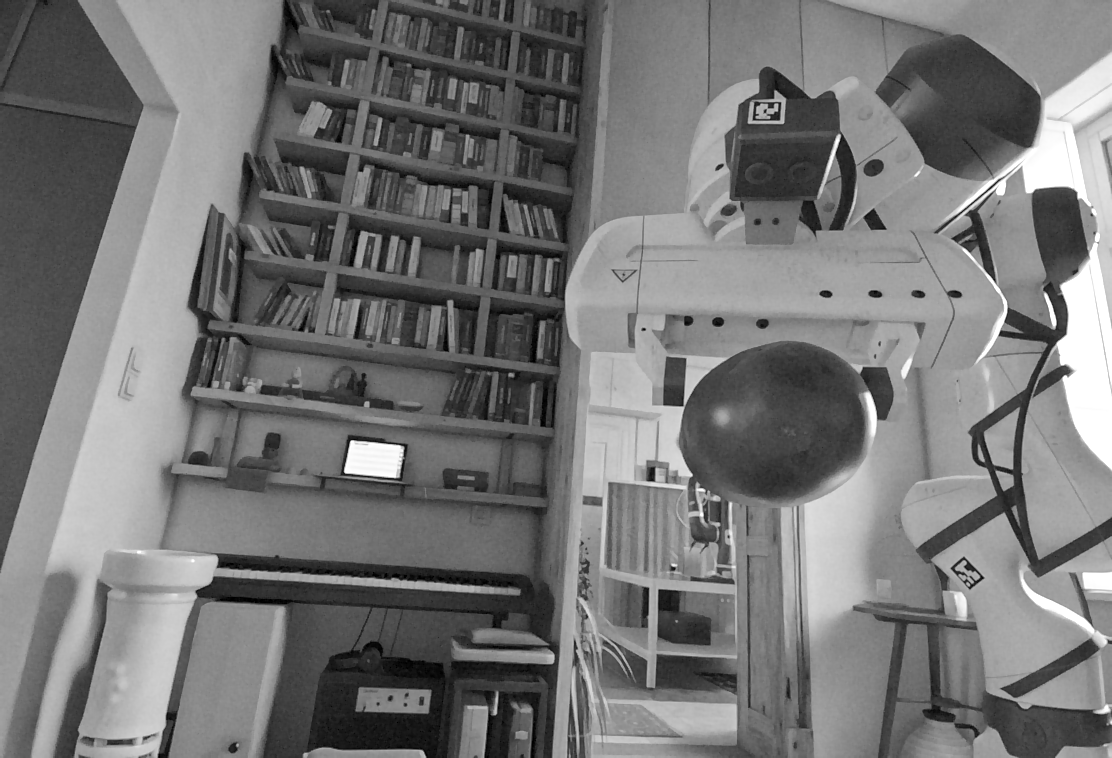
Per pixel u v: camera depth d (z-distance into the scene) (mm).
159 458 2232
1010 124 338
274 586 1976
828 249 310
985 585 673
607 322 303
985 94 336
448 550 2554
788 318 288
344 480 2352
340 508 2510
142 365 2015
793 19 3090
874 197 331
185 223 2189
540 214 2851
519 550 2612
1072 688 605
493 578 2272
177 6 1927
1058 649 618
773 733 2706
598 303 297
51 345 1902
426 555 2531
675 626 4595
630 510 5609
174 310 2193
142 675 1581
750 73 2938
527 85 3024
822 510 2951
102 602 1957
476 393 2569
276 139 2661
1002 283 671
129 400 1955
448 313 2634
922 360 280
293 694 2310
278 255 2609
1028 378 683
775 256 311
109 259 1879
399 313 2585
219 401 2391
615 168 2642
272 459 2375
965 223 550
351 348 2504
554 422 2604
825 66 3052
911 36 3239
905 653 2850
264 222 2754
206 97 2223
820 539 2910
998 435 702
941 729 2433
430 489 2409
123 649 1576
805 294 280
